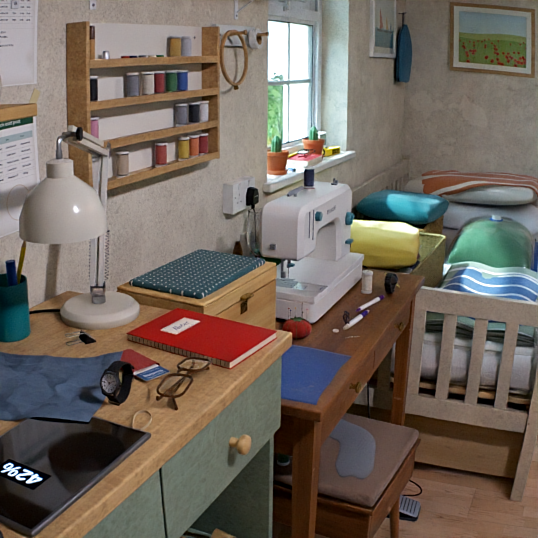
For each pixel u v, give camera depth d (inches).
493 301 78.29
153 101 60.34
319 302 65.34
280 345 45.56
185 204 72.28
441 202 117.76
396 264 88.42
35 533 25.62
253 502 51.84
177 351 43.54
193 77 69.60
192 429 35.63
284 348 46.30
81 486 28.95
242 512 52.61
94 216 39.37
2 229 48.30
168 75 63.63
